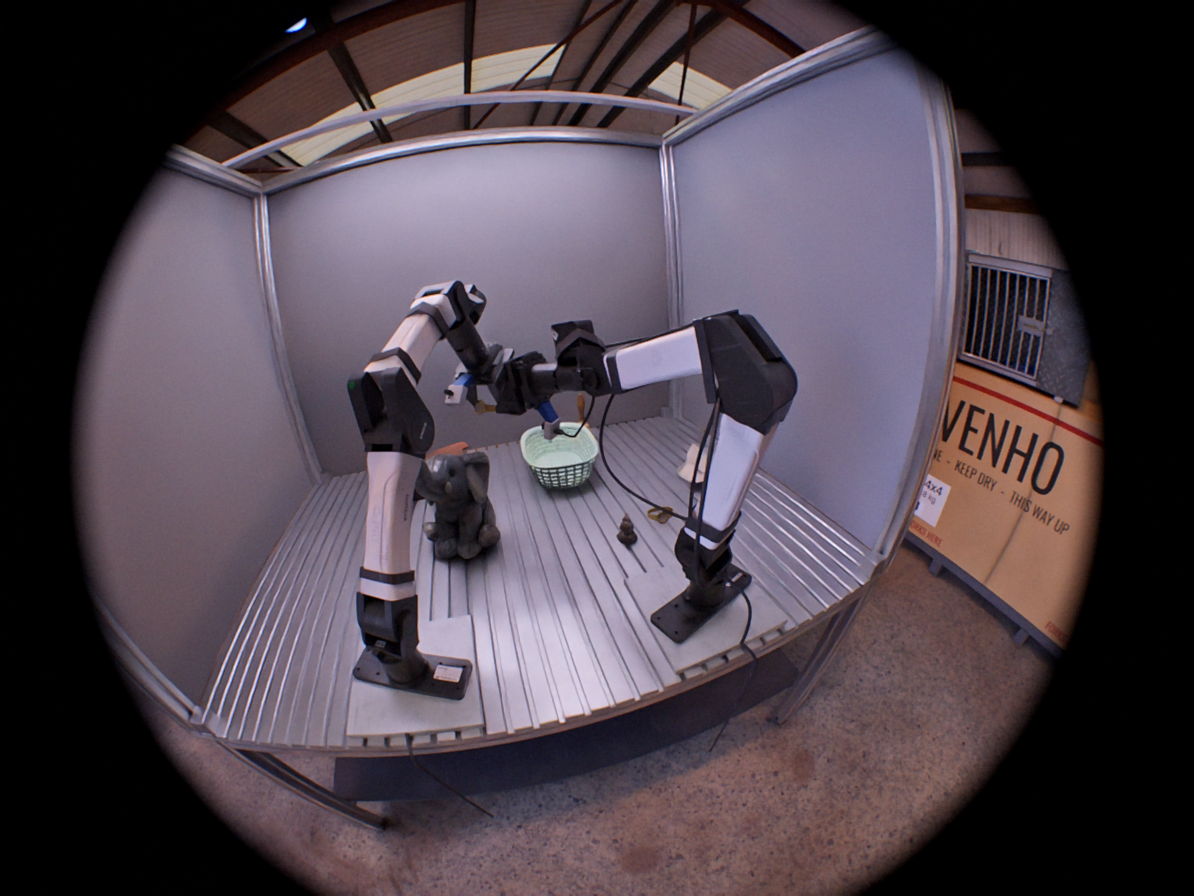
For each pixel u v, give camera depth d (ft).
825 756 2.453
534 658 1.698
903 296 1.505
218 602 1.589
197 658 1.198
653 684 1.515
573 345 1.910
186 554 1.395
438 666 1.557
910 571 4.426
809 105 1.484
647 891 1.607
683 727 2.566
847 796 1.964
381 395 1.519
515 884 1.695
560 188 3.196
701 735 3.046
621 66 12.034
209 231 1.595
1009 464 2.816
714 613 1.788
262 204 2.179
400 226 2.913
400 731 1.232
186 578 1.338
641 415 4.556
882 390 1.836
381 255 2.976
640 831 2.175
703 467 3.341
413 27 5.901
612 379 1.710
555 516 2.844
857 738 2.498
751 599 1.860
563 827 2.256
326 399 3.360
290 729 1.143
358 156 2.366
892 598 4.078
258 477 2.469
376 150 2.396
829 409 2.325
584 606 2.011
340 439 3.578
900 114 0.960
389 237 2.925
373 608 1.365
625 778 2.711
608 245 3.595
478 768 2.280
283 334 2.922
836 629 2.263
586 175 3.195
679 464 3.454
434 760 2.304
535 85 13.539
